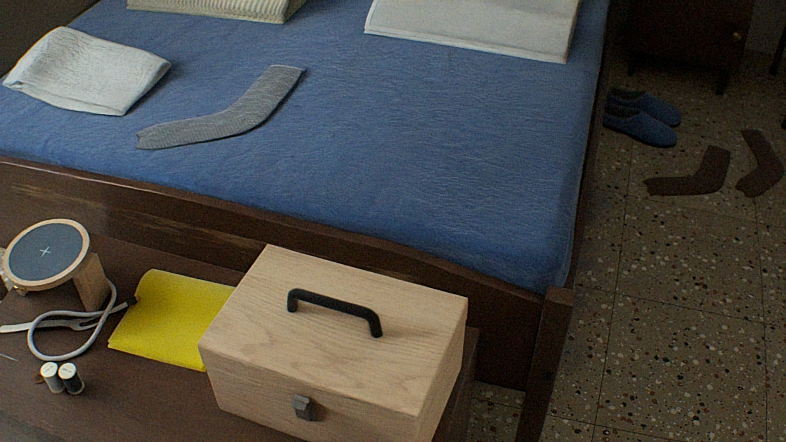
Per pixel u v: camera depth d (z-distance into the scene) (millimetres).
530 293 1146
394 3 1677
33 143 1349
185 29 1705
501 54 1606
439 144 1344
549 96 1471
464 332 1011
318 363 884
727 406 1510
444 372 932
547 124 1394
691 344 1649
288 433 971
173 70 1554
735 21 2252
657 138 2222
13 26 2480
